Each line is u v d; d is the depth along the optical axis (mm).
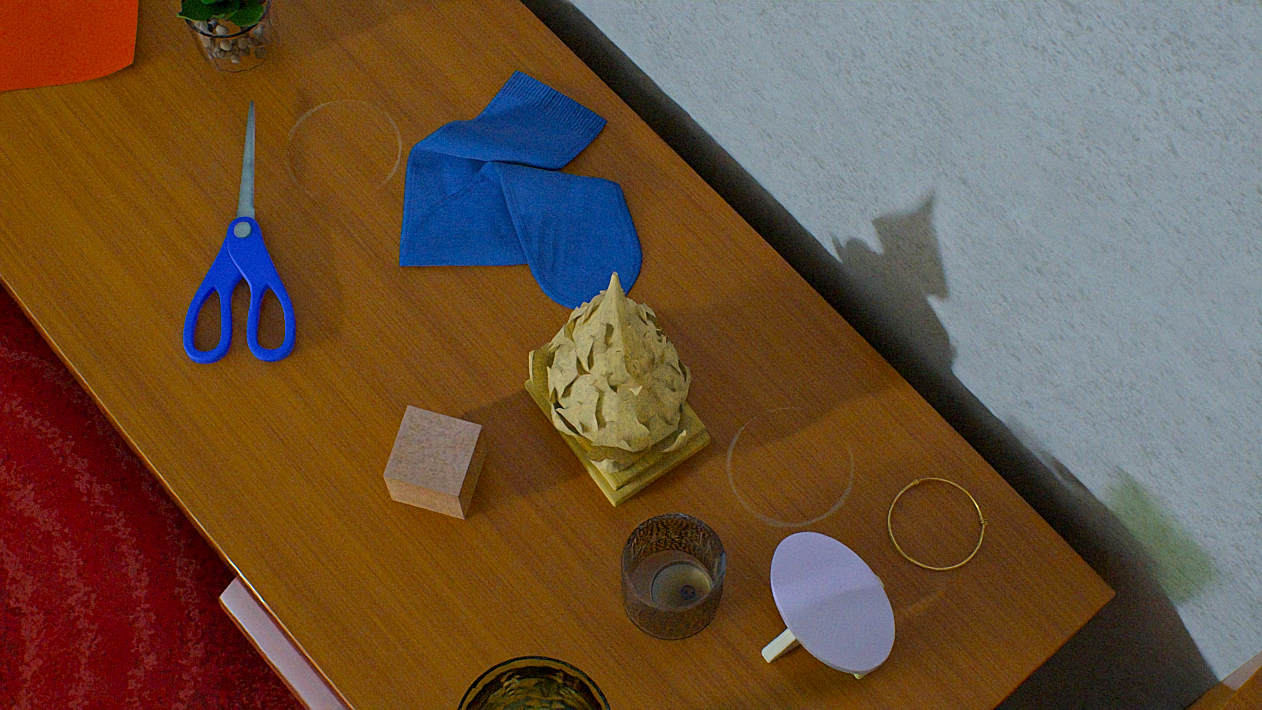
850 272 1318
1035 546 1235
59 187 1331
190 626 1896
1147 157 914
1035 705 1616
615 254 1310
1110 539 1255
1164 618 1267
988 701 1196
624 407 1171
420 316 1294
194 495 1245
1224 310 948
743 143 1318
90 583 1912
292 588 1222
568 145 1334
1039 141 990
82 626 1895
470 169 1334
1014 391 1226
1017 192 1047
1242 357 963
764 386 1276
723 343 1288
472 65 1369
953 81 1022
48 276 1305
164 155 1341
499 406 1270
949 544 1235
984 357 1230
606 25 1375
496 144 1318
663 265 1310
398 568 1227
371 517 1240
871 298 1318
